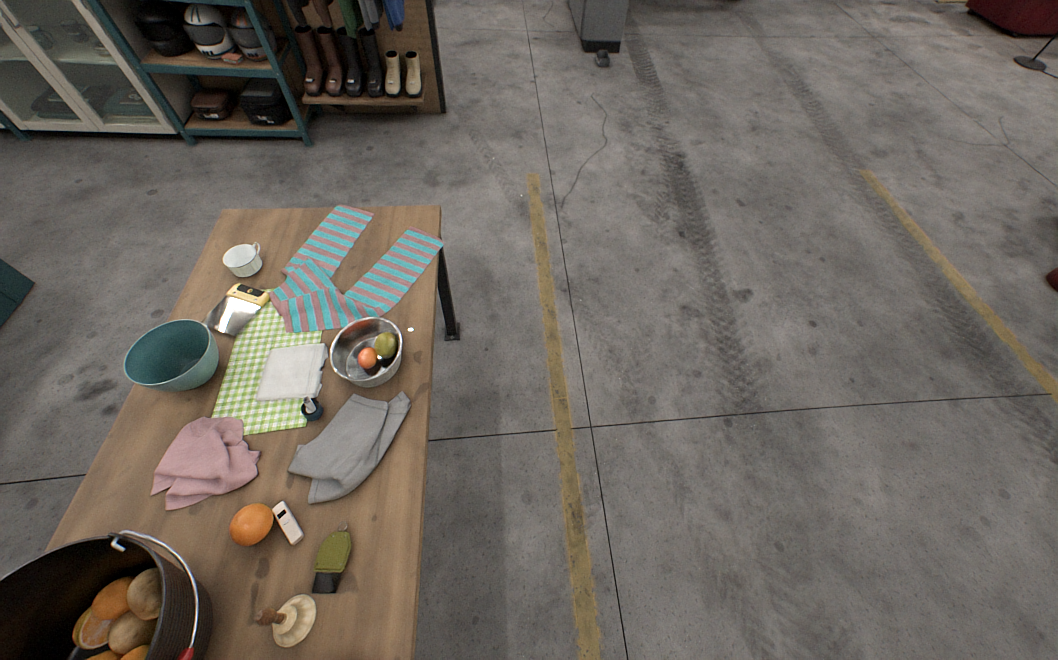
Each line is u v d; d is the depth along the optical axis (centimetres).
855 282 266.1
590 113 354.6
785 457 199.4
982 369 235.7
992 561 181.7
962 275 275.8
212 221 258.1
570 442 196.4
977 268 280.3
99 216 254.2
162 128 285.1
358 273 143.9
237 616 91.0
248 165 288.8
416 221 159.5
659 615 161.5
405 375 124.0
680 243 274.8
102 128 282.2
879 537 183.0
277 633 85.7
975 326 252.5
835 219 299.2
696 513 182.7
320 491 103.7
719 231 283.8
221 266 141.8
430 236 155.4
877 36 481.1
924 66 444.2
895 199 316.4
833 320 247.7
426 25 291.1
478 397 205.8
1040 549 186.0
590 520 178.4
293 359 123.2
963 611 170.8
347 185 284.4
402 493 106.1
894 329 247.1
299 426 113.5
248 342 126.5
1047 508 196.0
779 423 208.8
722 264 266.8
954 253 287.0
